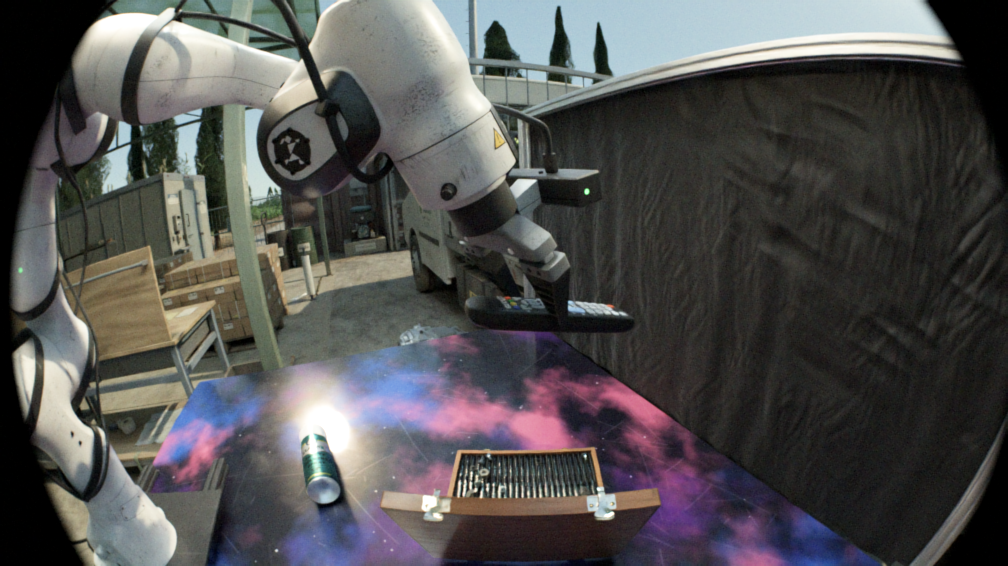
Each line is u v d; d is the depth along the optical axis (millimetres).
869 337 334
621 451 657
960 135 153
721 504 490
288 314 3772
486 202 278
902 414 281
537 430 739
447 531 328
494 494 557
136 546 235
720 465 577
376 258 6575
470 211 280
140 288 981
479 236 320
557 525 306
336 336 3149
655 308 752
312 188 236
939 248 222
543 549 374
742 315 548
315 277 5444
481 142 241
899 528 245
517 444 699
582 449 649
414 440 712
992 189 127
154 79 162
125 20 115
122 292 932
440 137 227
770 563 353
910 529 225
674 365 723
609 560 428
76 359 228
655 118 639
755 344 525
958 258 196
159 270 3340
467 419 784
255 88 266
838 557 308
